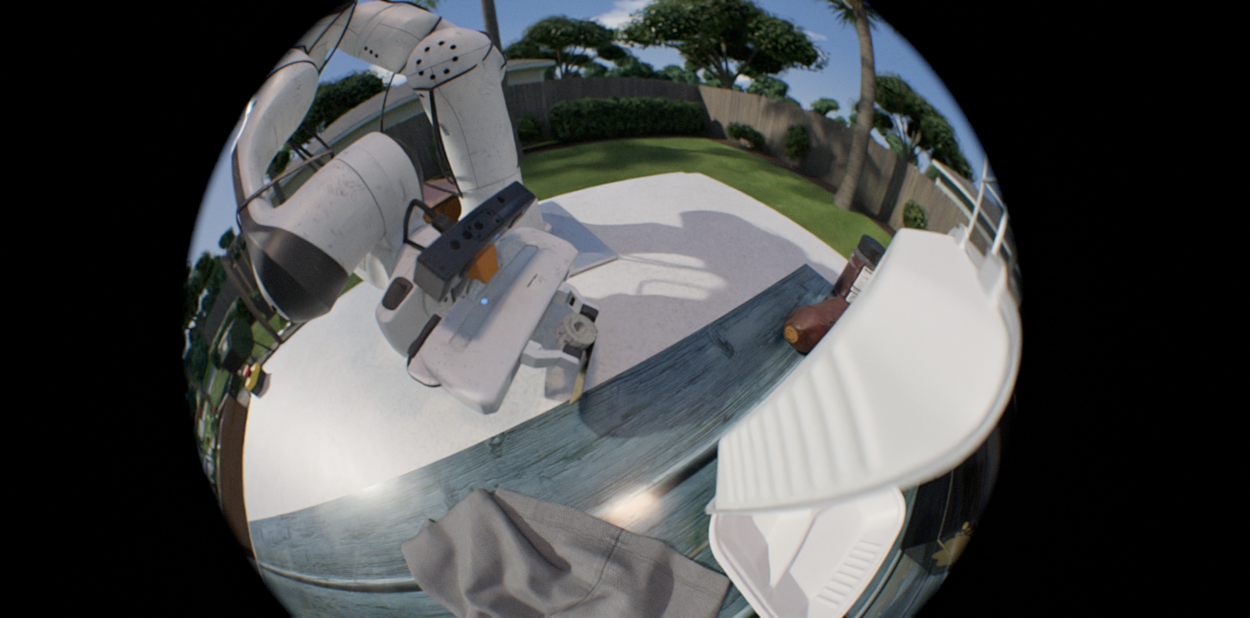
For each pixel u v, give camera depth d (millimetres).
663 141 5156
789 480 68
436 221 146
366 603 80
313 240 88
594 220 514
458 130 233
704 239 457
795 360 277
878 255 237
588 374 288
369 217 130
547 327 334
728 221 509
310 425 225
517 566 148
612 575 142
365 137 108
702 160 3971
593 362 298
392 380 287
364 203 120
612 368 291
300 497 140
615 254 415
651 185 647
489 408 172
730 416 242
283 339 1527
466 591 122
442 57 119
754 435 100
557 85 4439
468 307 197
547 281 239
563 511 193
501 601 124
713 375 275
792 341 263
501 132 274
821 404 59
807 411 67
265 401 230
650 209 542
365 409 256
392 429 241
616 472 217
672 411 252
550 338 322
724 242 451
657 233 471
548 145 5284
